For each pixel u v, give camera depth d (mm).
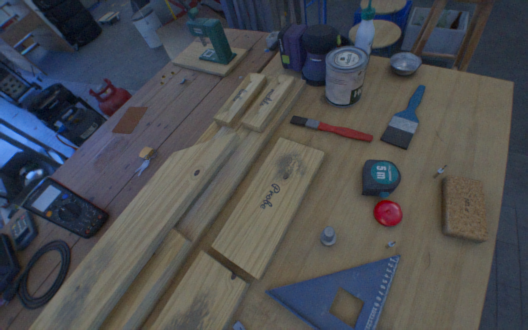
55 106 1627
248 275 406
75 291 380
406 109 509
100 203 625
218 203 473
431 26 964
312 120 555
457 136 456
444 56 1237
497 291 860
